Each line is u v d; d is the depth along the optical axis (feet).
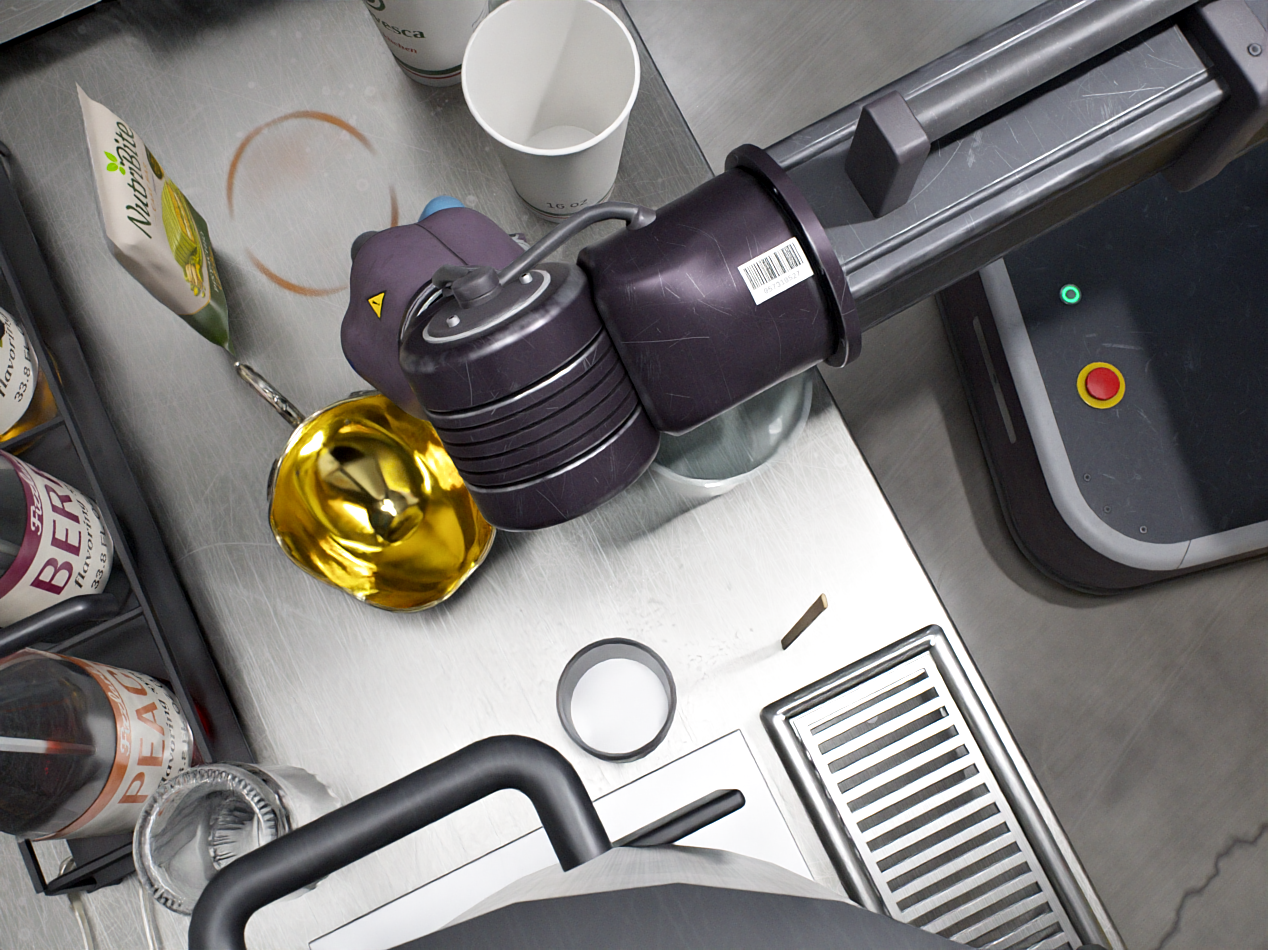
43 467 2.553
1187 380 4.777
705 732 2.578
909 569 2.640
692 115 5.887
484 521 2.395
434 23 2.574
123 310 2.753
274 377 2.723
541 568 2.643
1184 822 5.278
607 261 1.553
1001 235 1.638
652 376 1.573
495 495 1.574
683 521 2.661
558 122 2.798
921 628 2.555
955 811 2.480
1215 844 5.261
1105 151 1.579
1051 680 5.390
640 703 2.551
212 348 2.736
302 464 2.506
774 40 5.957
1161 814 5.284
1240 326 4.817
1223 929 5.197
